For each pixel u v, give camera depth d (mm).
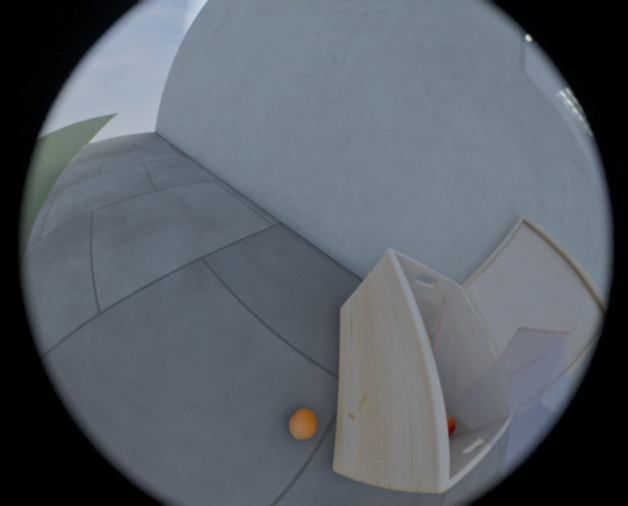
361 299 346
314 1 195
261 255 471
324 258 583
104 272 176
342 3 178
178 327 223
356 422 162
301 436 144
